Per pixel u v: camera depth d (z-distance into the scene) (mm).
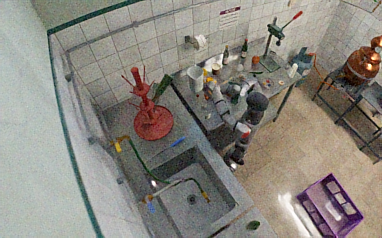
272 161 2415
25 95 457
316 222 2001
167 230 1183
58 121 632
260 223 1260
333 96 3053
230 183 1376
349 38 2744
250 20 1885
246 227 1243
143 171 1378
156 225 1193
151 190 1310
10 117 349
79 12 993
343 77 2526
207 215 1545
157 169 1435
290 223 2035
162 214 1233
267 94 1848
